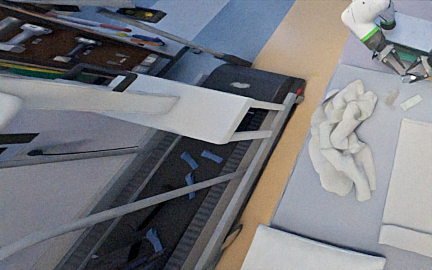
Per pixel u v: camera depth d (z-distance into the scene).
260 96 1.269
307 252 0.618
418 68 1.633
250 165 1.082
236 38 1.773
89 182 1.059
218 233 0.932
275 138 1.323
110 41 1.168
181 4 1.989
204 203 0.994
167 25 1.843
